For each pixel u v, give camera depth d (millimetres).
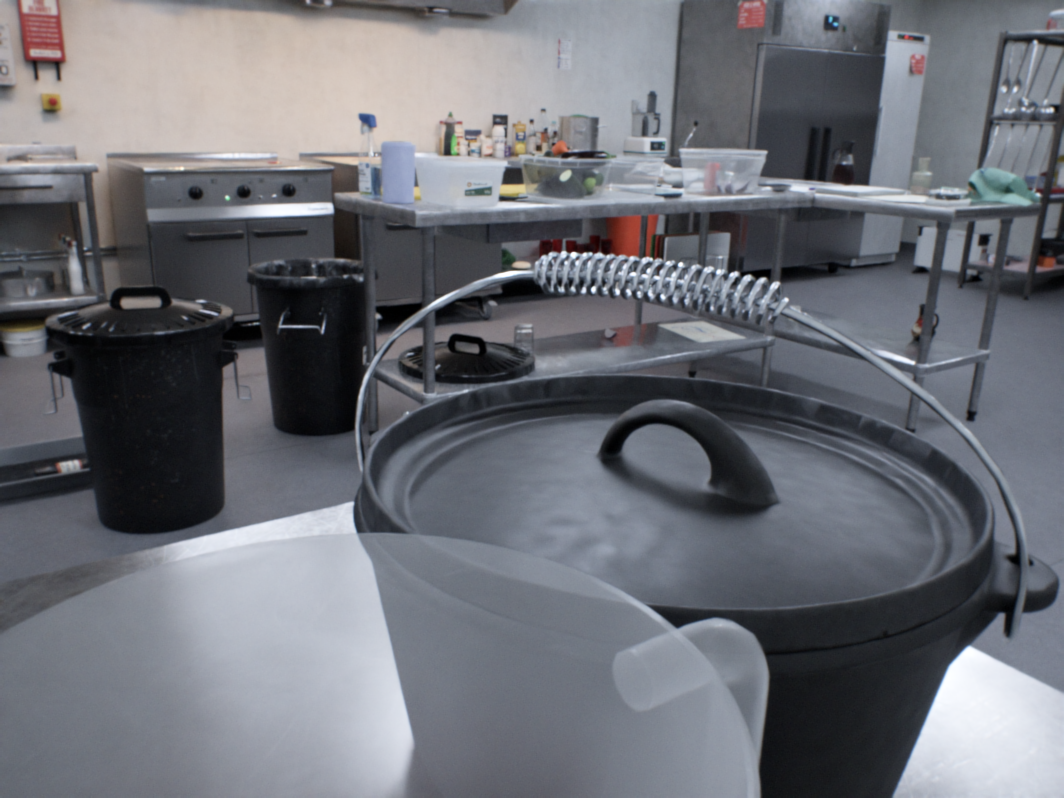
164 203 4198
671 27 6680
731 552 334
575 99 6365
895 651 288
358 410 428
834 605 279
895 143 7455
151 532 2616
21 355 4370
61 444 3164
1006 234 3572
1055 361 4820
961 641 327
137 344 2386
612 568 325
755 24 6114
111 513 2611
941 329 5493
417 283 5045
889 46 7093
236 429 3480
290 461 3182
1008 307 6210
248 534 635
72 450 3186
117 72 4710
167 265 4264
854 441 462
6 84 4380
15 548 2515
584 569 325
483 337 4993
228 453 3239
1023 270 6551
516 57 6014
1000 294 6677
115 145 4794
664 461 406
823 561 334
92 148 4737
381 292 4933
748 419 497
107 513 2622
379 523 339
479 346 3272
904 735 330
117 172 4549
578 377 514
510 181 6241
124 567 585
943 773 420
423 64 5656
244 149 5176
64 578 570
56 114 4604
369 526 351
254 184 4409
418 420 448
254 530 641
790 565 330
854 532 357
